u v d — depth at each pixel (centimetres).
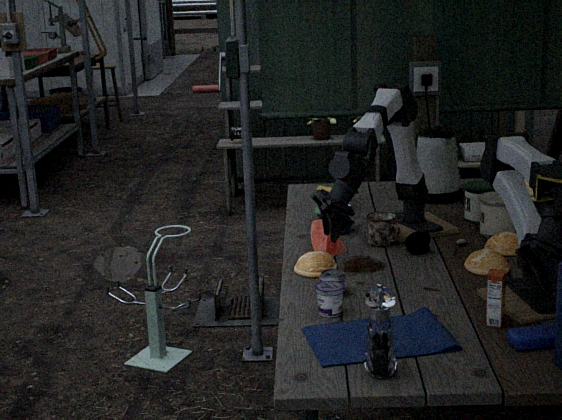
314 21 323.1
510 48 323.5
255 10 588.5
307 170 617.5
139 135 809.7
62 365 354.5
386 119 232.1
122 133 824.8
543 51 323.4
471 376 171.9
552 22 320.2
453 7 320.0
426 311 198.2
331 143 534.2
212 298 417.3
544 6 318.8
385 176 611.5
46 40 1034.1
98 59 768.6
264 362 349.6
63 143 790.4
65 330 388.3
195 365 349.8
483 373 172.9
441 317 199.9
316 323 199.6
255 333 351.5
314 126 538.5
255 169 618.7
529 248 184.6
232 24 324.0
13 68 544.2
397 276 226.0
